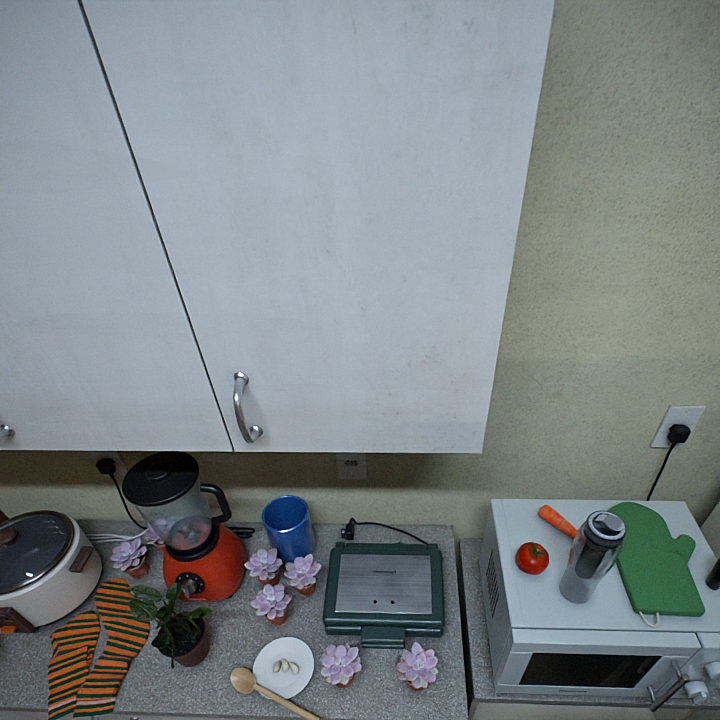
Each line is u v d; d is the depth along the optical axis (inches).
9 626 42.35
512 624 35.59
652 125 27.09
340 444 28.88
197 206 19.70
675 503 43.47
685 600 35.62
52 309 23.28
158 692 40.71
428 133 17.61
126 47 16.23
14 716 43.90
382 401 26.45
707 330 35.79
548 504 43.81
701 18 23.93
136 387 26.44
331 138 17.84
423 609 41.68
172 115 17.53
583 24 24.25
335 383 25.72
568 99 26.41
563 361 38.16
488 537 45.53
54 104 17.44
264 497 51.51
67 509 54.38
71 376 26.08
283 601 42.67
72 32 16.01
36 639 44.47
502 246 20.35
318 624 44.76
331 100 17.03
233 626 44.85
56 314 23.46
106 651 43.30
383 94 16.85
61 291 22.59
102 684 40.76
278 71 16.52
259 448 29.38
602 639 34.62
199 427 28.35
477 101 16.89
